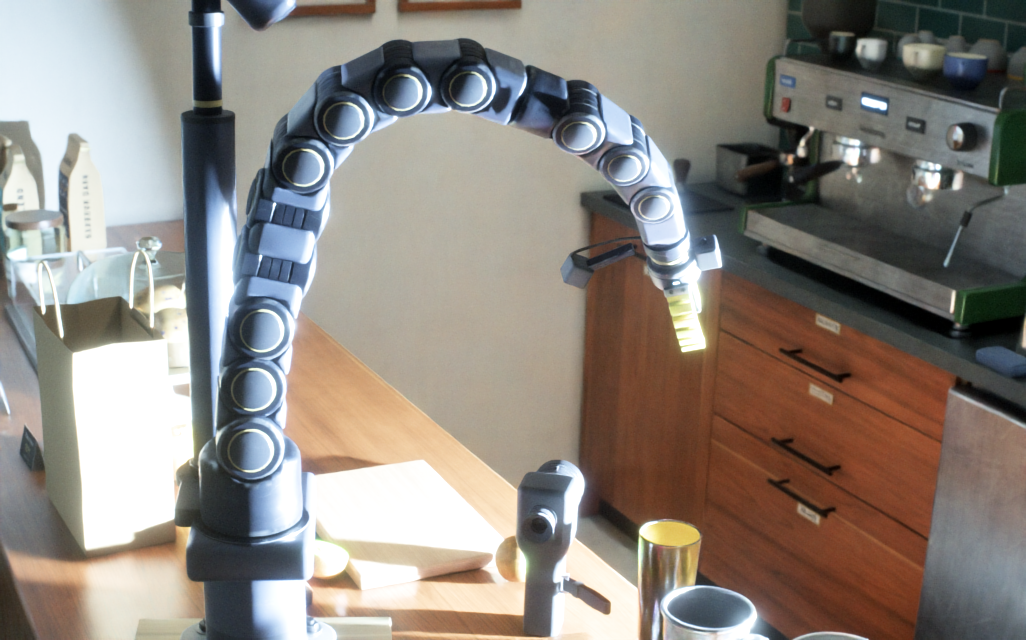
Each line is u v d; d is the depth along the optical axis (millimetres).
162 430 1780
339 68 1302
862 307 2927
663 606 1427
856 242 3026
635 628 1655
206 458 1395
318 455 2100
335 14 3406
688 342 1481
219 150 1407
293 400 2302
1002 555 2573
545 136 1317
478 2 3535
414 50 1279
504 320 3842
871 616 2993
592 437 3974
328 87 1276
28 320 2505
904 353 2824
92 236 3007
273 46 3361
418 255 3678
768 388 3237
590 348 3931
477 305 3794
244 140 3393
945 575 2715
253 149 3409
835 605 3098
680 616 1466
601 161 1335
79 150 2946
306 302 3577
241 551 1384
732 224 3546
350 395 2331
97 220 3004
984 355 2602
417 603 1698
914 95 2815
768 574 3309
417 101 1273
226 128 1406
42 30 3114
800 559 3195
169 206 3355
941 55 2911
